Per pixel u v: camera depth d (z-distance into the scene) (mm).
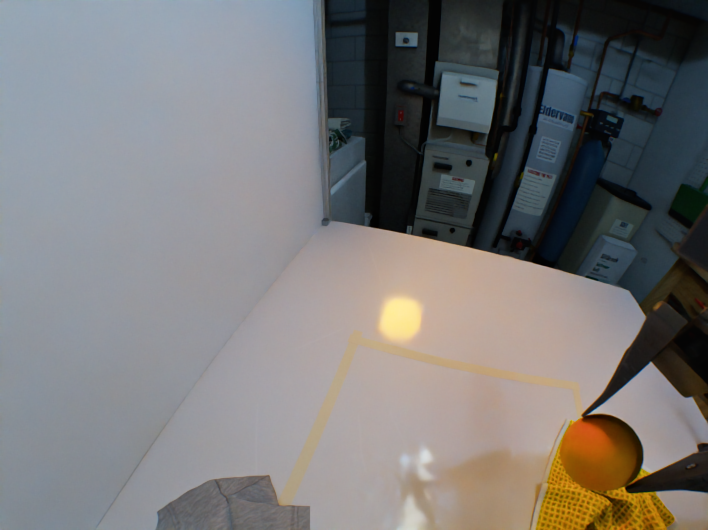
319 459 261
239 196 364
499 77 1236
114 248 190
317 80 473
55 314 134
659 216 867
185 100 219
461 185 1226
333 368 370
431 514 198
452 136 1217
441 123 1116
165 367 276
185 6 158
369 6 1207
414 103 1149
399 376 355
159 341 264
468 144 1209
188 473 228
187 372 319
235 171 340
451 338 404
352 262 579
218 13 199
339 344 405
